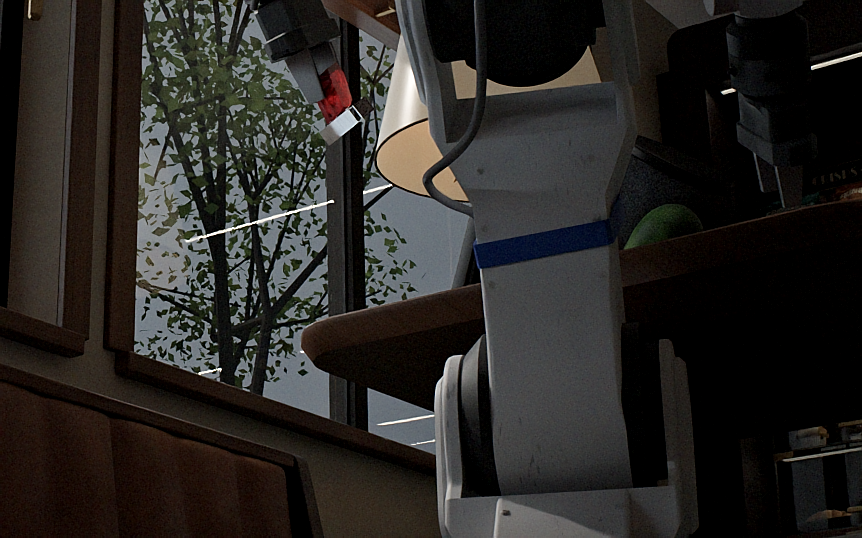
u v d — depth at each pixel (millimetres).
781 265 1411
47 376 2373
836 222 1350
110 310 2483
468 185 1354
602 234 1316
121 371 2467
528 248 1335
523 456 1323
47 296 2440
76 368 2420
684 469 1293
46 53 2604
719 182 1571
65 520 2095
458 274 1665
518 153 1341
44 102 2572
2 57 2608
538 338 1332
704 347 1581
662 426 1301
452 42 1322
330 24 2026
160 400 2539
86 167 2517
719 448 1655
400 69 2802
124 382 2489
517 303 1339
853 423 3698
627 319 1556
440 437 1369
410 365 1712
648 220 1519
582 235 1320
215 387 2594
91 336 2459
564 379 1317
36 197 2520
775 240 1381
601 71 4008
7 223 2531
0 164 2550
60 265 2441
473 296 1562
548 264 1332
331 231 3265
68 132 2515
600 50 4032
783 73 1820
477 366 1354
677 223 1498
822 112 4230
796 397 1719
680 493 1271
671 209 1509
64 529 2089
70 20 2591
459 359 1394
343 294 3194
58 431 2149
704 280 1451
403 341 1637
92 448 2172
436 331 1605
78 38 2572
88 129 2540
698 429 1666
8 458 2052
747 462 3787
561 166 1330
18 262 2504
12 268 2509
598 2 1286
